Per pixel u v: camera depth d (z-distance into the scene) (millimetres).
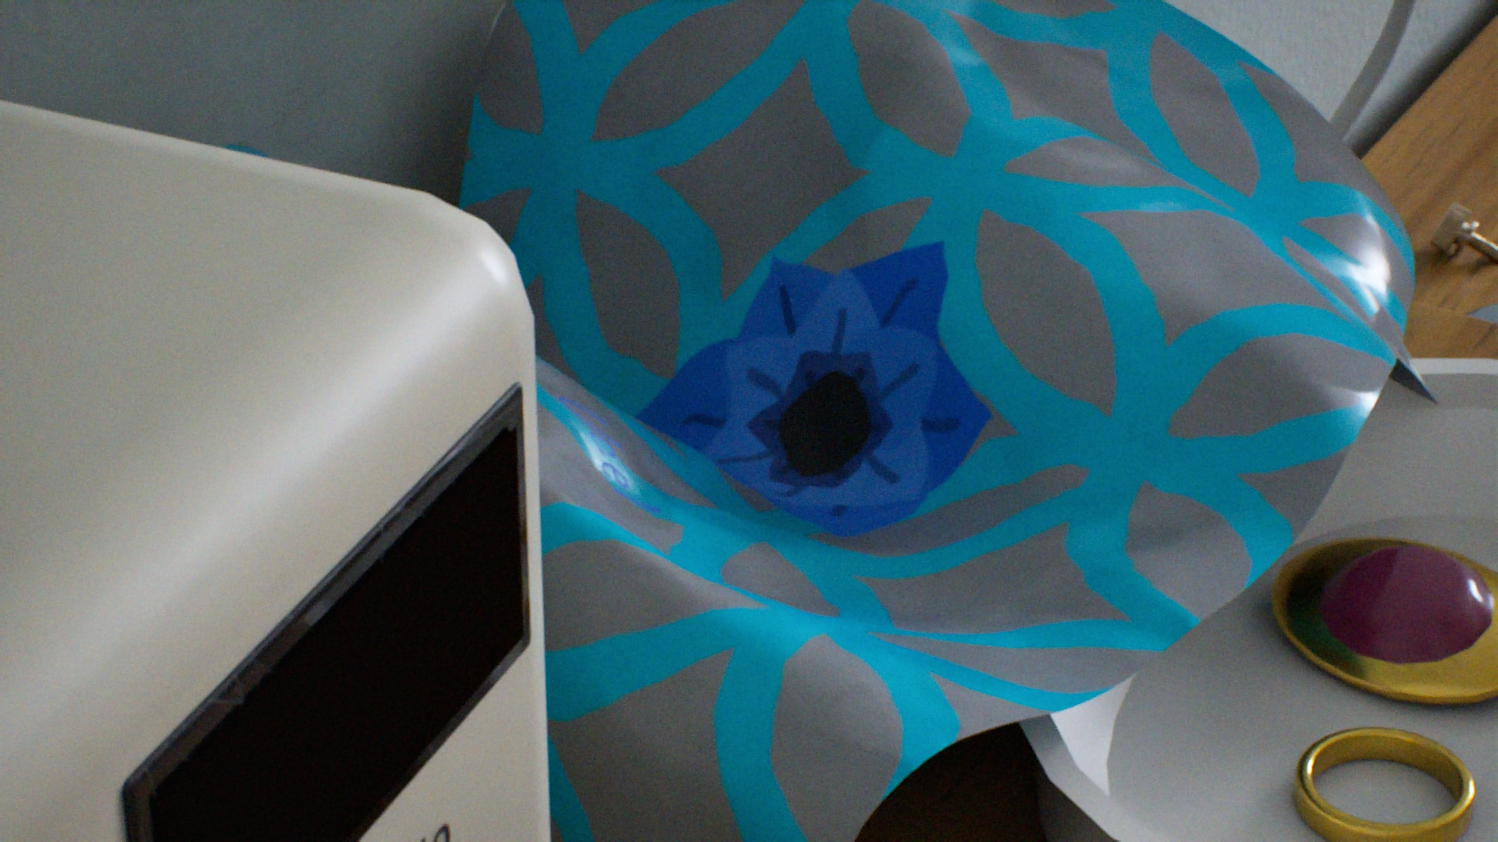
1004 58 511
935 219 480
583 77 523
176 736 264
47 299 291
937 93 495
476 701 314
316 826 288
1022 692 395
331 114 523
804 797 374
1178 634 413
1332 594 450
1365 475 477
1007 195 479
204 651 267
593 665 395
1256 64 537
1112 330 459
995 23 517
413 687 300
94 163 312
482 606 309
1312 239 503
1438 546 472
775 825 376
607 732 393
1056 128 494
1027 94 505
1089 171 485
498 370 305
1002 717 386
